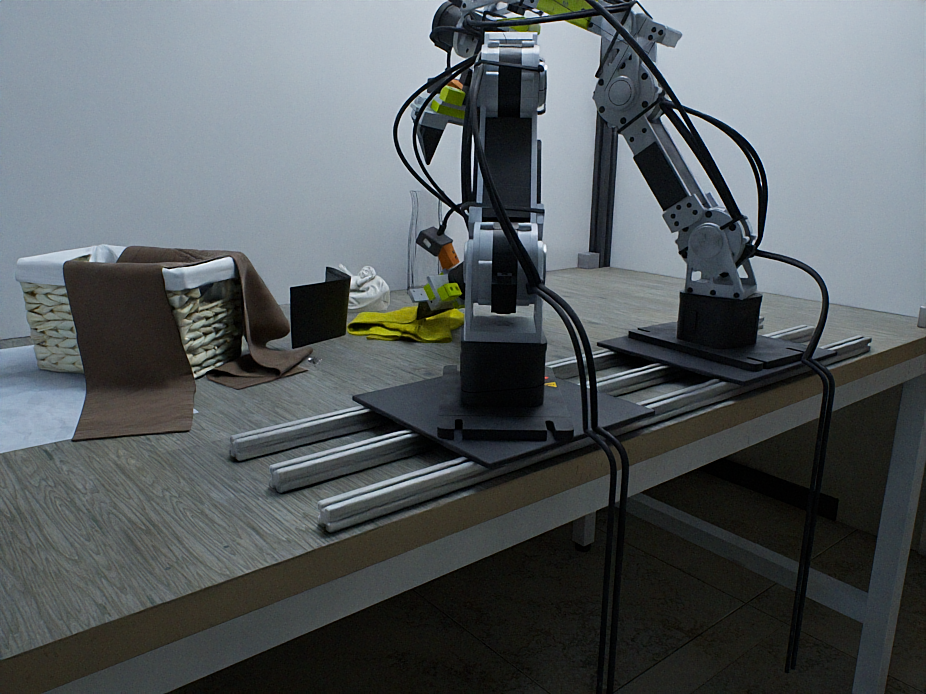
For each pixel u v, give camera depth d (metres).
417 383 0.864
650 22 0.973
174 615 0.500
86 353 0.914
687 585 1.919
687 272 1.006
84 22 1.110
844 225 1.444
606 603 0.703
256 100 1.292
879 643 1.461
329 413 0.781
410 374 0.987
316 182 1.393
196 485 0.661
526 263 0.729
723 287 0.984
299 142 1.356
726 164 1.614
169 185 1.231
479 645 1.677
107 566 0.534
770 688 1.560
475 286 0.750
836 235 1.459
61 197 1.137
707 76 1.618
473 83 0.782
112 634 0.476
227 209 1.299
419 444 0.736
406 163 1.089
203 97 1.236
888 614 1.439
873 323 1.318
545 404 0.770
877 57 1.357
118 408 0.840
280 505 0.626
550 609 1.810
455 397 0.787
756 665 1.628
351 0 1.362
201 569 0.532
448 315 1.262
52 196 1.130
